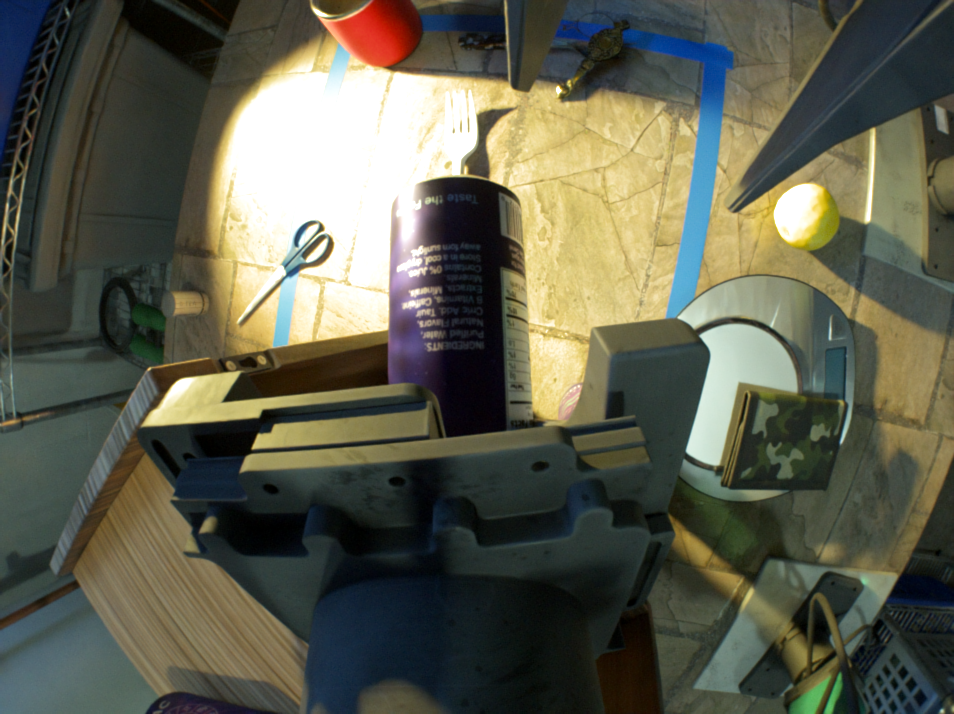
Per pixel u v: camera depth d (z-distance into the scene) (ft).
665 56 1.181
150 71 1.990
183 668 0.612
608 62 1.233
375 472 0.189
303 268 1.591
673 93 1.194
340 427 0.213
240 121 1.610
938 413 1.040
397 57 1.331
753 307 1.127
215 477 0.214
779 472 1.084
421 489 0.197
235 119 1.616
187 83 2.333
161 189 2.480
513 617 0.197
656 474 0.296
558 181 1.327
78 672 1.702
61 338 2.926
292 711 0.535
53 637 1.748
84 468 3.354
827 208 0.955
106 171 1.977
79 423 3.256
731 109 1.151
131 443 0.477
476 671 0.169
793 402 1.058
